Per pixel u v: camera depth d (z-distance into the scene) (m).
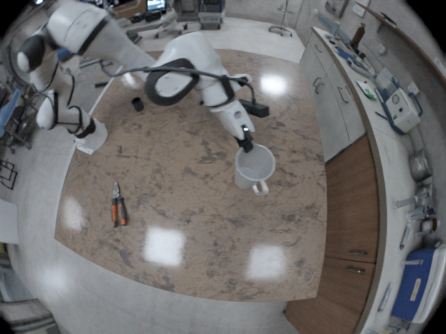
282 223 0.563
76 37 0.129
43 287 0.847
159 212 0.575
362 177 0.568
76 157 0.649
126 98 0.761
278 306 1.001
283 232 0.552
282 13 2.191
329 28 1.209
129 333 0.860
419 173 0.359
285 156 0.647
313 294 0.463
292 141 0.671
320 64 0.932
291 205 0.584
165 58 0.248
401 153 0.452
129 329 0.879
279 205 0.584
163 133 0.679
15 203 1.181
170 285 0.489
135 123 0.701
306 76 1.225
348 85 0.622
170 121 0.699
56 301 0.825
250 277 0.502
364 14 0.467
